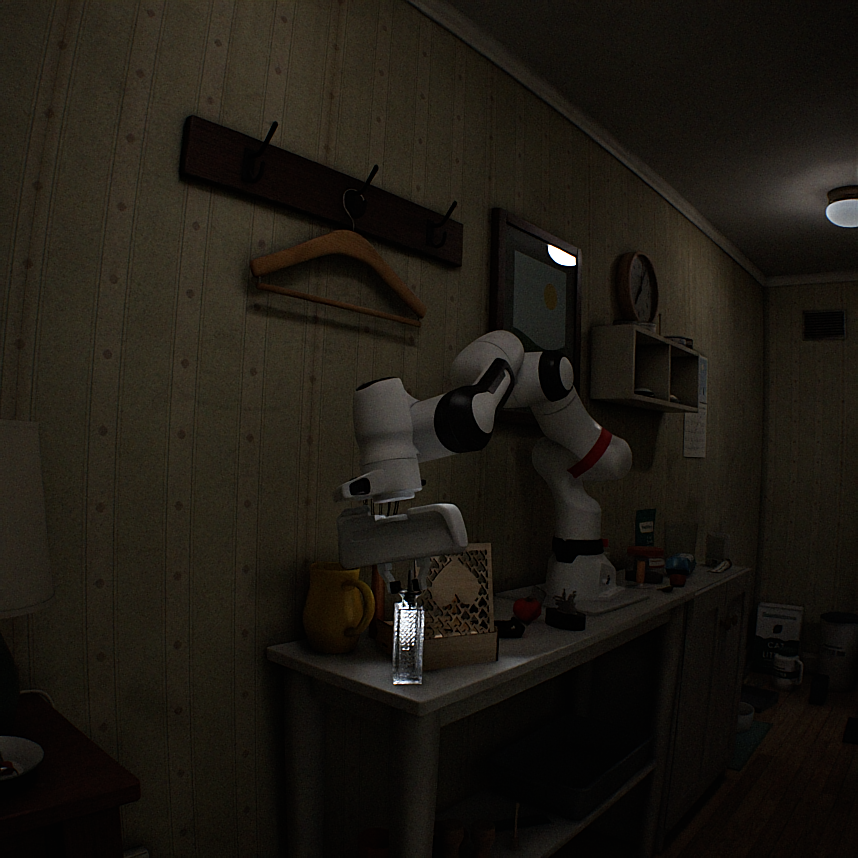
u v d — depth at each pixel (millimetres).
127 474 977
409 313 1442
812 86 1675
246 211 1124
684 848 1821
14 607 644
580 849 1840
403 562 1442
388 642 1155
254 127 1126
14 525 656
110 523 957
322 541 1272
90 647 929
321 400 1264
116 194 945
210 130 1041
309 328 1238
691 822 1972
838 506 3411
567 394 1396
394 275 1352
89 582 931
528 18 1525
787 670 3191
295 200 1180
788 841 1811
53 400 889
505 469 1722
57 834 597
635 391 2118
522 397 1406
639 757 1667
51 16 839
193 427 1062
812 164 2172
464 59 1570
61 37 855
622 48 1621
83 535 925
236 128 1099
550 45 1639
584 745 1839
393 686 989
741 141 2076
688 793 1895
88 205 913
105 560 950
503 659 1144
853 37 1420
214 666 1092
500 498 1708
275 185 1146
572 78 1798
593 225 2074
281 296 1188
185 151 1016
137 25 943
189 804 1046
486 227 1645
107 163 930
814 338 3514
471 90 1593
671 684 1749
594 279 2077
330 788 1288
